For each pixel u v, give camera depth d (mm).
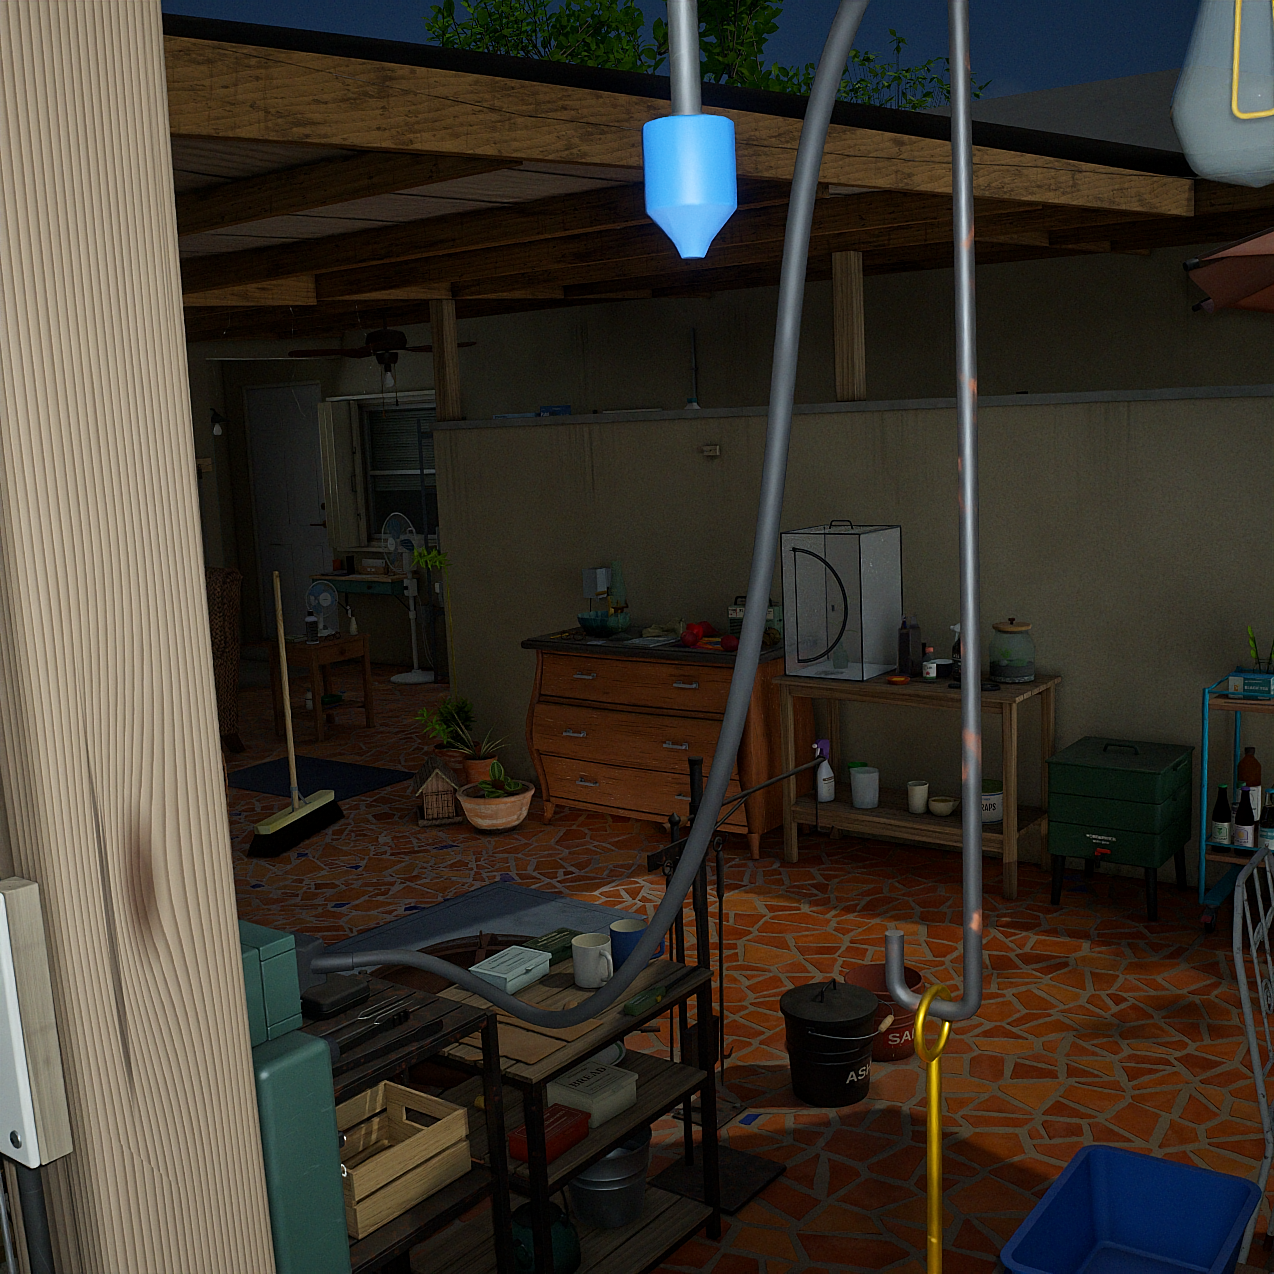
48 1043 588
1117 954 4603
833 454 5817
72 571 569
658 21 19896
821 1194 3281
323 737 8365
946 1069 3870
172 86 2620
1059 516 5293
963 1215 3161
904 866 5605
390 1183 2425
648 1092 2966
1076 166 4400
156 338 593
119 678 589
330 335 10624
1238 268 2063
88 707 578
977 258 7081
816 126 440
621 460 6460
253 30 2755
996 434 5391
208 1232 638
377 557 10868
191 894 623
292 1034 700
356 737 8420
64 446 563
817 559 5936
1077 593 5297
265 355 10204
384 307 7839
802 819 5660
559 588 6791
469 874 5765
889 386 8146
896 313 8051
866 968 4089
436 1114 2557
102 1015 590
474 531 7062
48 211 550
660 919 572
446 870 5835
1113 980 4399
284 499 11466
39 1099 586
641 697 5959
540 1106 2603
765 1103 3733
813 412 5829
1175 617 5093
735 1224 3176
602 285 7486
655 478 6363
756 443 6026
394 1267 2763
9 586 559
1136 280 7233
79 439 568
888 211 4639
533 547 6849
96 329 571
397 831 6424
